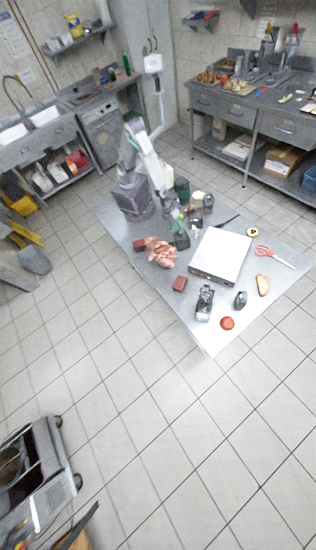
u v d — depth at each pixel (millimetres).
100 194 2912
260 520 1151
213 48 2310
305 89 1631
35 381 1777
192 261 953
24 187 3098
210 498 1230
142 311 1909
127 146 780
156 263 1079
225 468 1282
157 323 1824
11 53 2162
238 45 2091
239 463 1281
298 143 1620
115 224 1284
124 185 1075
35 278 2321
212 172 2686
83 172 2919
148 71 920
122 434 1470
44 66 2376
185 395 1514
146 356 1703
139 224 1244
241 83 1802
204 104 2068
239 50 2091
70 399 1651
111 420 1526
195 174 2732
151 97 2936
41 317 2089
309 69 1750
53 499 1128
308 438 1277
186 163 2886
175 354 1668
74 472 1415
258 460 1271
